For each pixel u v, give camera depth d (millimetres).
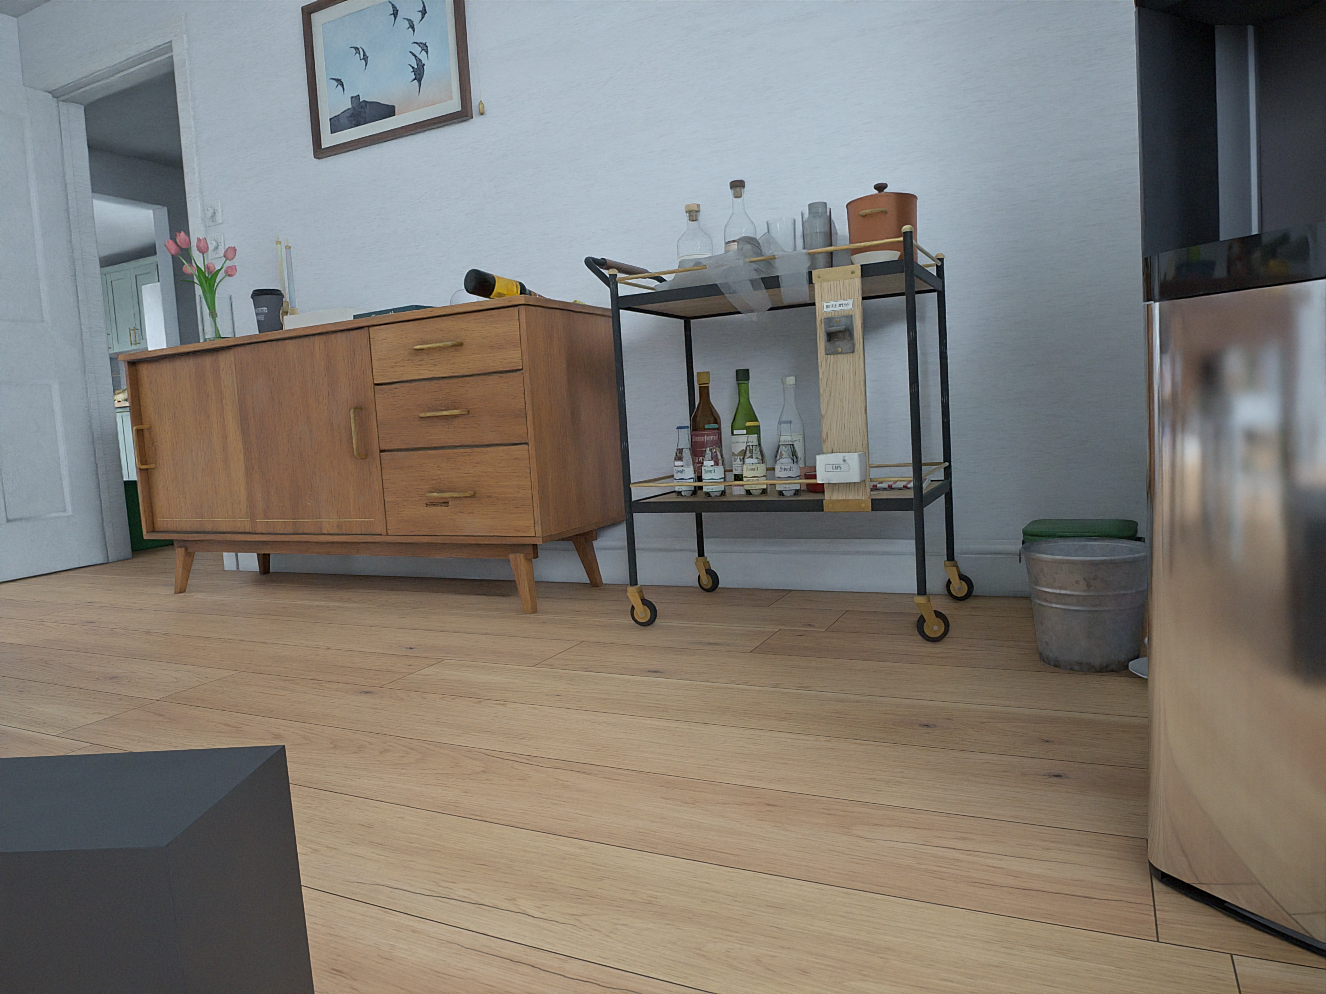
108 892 479
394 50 2755
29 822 515
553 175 2557
